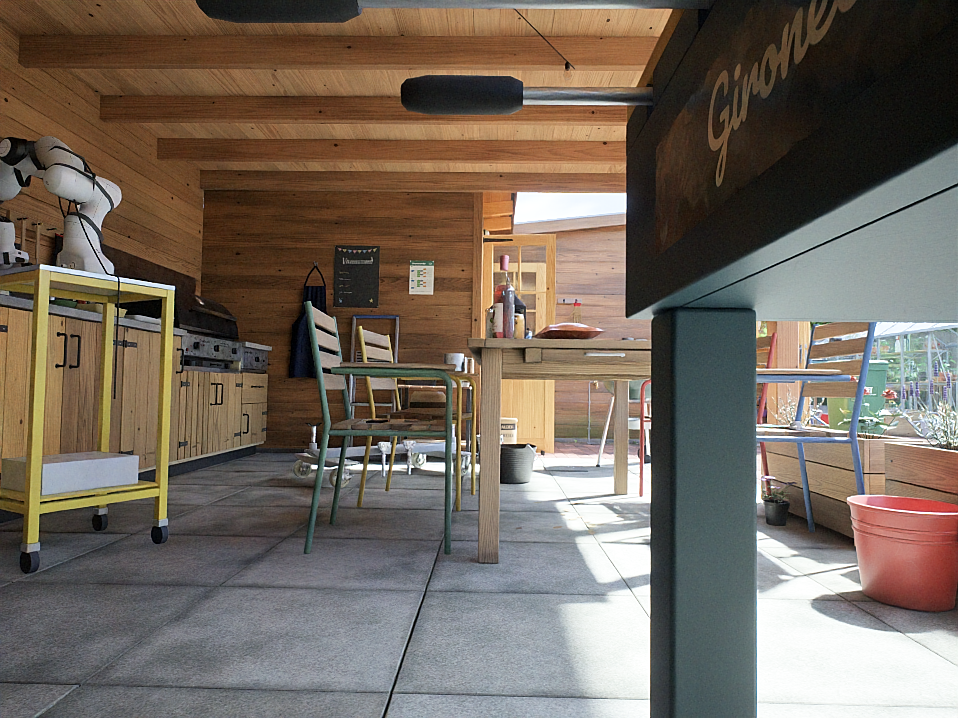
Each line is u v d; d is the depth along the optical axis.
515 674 1.274
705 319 0.575
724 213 0.393
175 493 3.327
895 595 1.710
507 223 6.611
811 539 2.503
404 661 1.327
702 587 0.565
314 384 5.441
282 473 4.152
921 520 1.666
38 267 1.923
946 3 0.200
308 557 2.121
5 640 1.402
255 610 1.612
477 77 0.580
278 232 5.503
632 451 6.069
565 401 7.061
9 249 2.490
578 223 7.021
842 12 0.261
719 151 0.402
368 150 4.721
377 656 1.348
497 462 2.090
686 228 0.469
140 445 3.421
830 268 0.392
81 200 2.206
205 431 4.194
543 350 2.062
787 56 0.310
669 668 0.568
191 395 3.991
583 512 2.984
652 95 0.582
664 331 0.599
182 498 3.184
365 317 5.423
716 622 0.564
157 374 3.582
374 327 5.451
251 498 3.215
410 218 5.483
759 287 0.466
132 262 4.445
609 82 3.803
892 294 0.489
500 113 0.594
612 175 5.374
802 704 1.169
